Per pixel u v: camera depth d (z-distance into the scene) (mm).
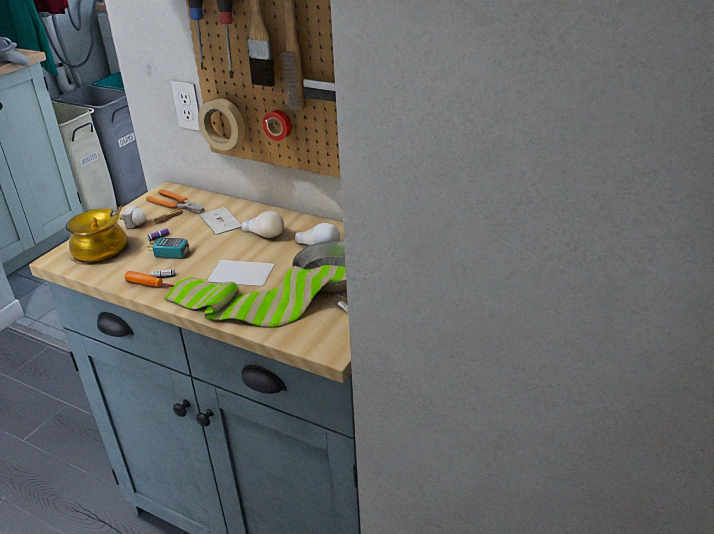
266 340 1217
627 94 696
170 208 1654
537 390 953
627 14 658
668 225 745
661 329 813
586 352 881
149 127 1717
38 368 2554
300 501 1487
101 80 3669
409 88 811
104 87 3575
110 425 1729
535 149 774
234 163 1638
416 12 759
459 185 846
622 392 886
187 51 1532
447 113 804
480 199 842
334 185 1525
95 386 1660
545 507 1066
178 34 1520
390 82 819
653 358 838
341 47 827
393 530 1301
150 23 1542
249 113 1512
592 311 846
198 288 1334
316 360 1167
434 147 836
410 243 929
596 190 764
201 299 1309
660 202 736
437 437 1104
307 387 1254
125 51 1623
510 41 726
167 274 1394
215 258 1454
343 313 1275
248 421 1423
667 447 896
